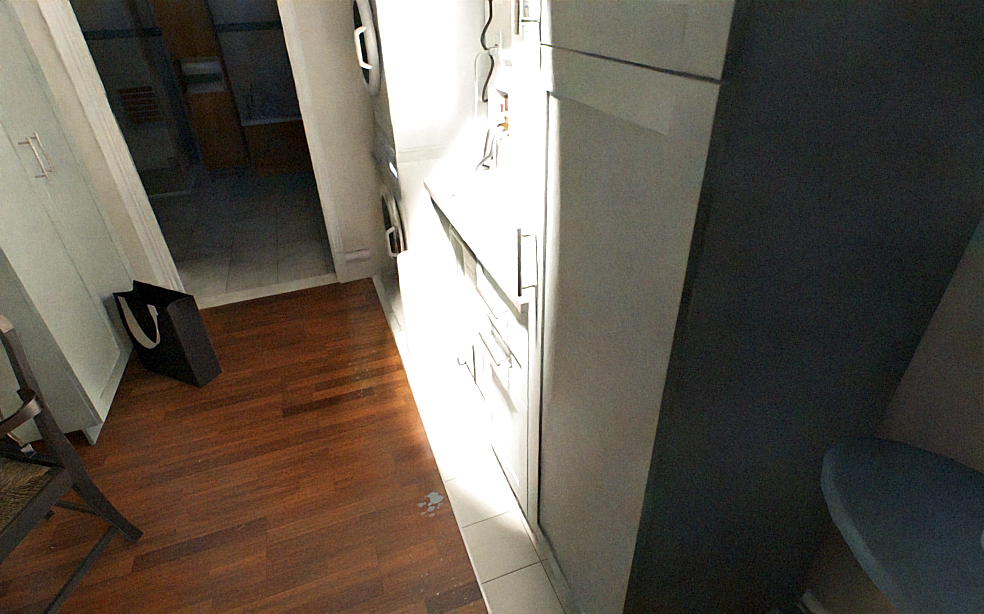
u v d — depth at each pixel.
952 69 0.651
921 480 0.820
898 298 0.866
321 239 3.755
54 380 1.941
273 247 3.664
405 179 2.379
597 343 0.953
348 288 3.139
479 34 2.190
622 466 0.943
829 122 0.621
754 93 0.562
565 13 0.805
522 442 1.533
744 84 0.552
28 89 2.090
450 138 2.361
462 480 1.908
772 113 0.584
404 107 2.225
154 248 2.739
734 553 1.135
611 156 0.780
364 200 3.021
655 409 0.796
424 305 2.350
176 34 4.613
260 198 4.522
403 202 2.429
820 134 0.625
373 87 2.288
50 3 2.149
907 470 0.837
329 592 1.573
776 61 0.552
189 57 4.726
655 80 0.638
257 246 3.687
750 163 0.608
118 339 2.391
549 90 0.909
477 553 1.664
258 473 1.967
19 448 1.486
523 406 1.448
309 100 2.656
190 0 4.534
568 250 0.988
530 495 1.571
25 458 1.491
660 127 0.648
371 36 2.120
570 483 1.242
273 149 4.948
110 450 2.089
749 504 1.044
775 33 0.535
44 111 2.182
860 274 0.795
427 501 1.837
